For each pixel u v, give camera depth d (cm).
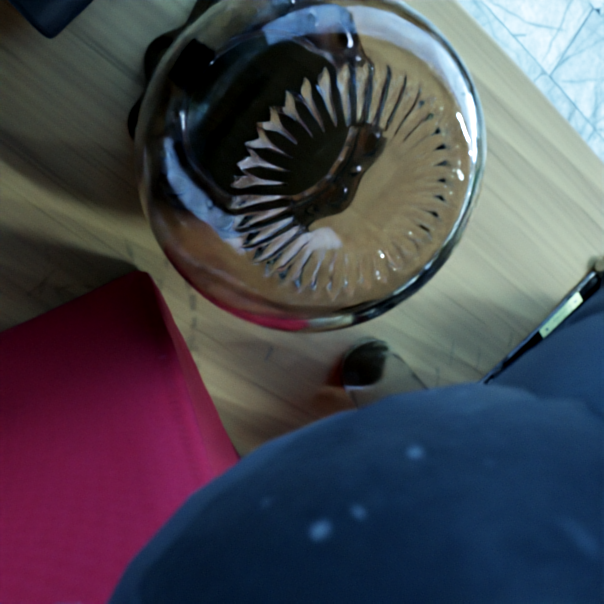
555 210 41.9
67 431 25.7
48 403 28.1
